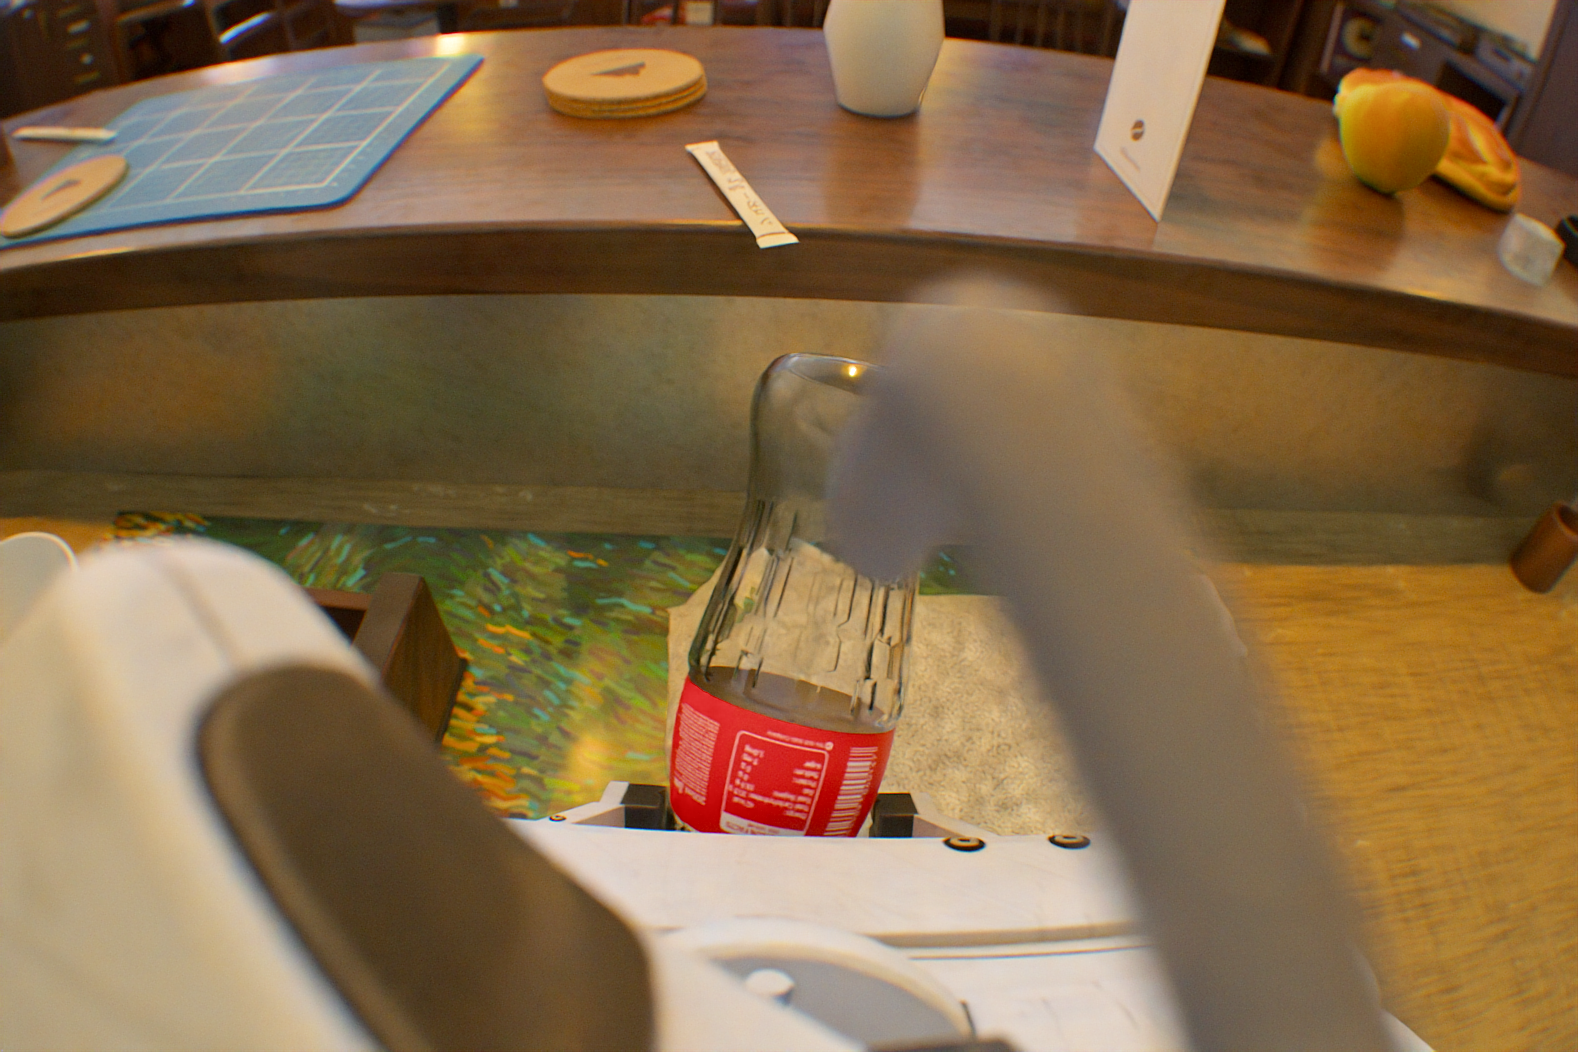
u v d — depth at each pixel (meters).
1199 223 0.362
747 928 0.096
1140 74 0.356
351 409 0.402
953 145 0.399
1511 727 0.356
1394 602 0.415
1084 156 0.405
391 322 0.365
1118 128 0.384
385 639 0.289
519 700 0.351
